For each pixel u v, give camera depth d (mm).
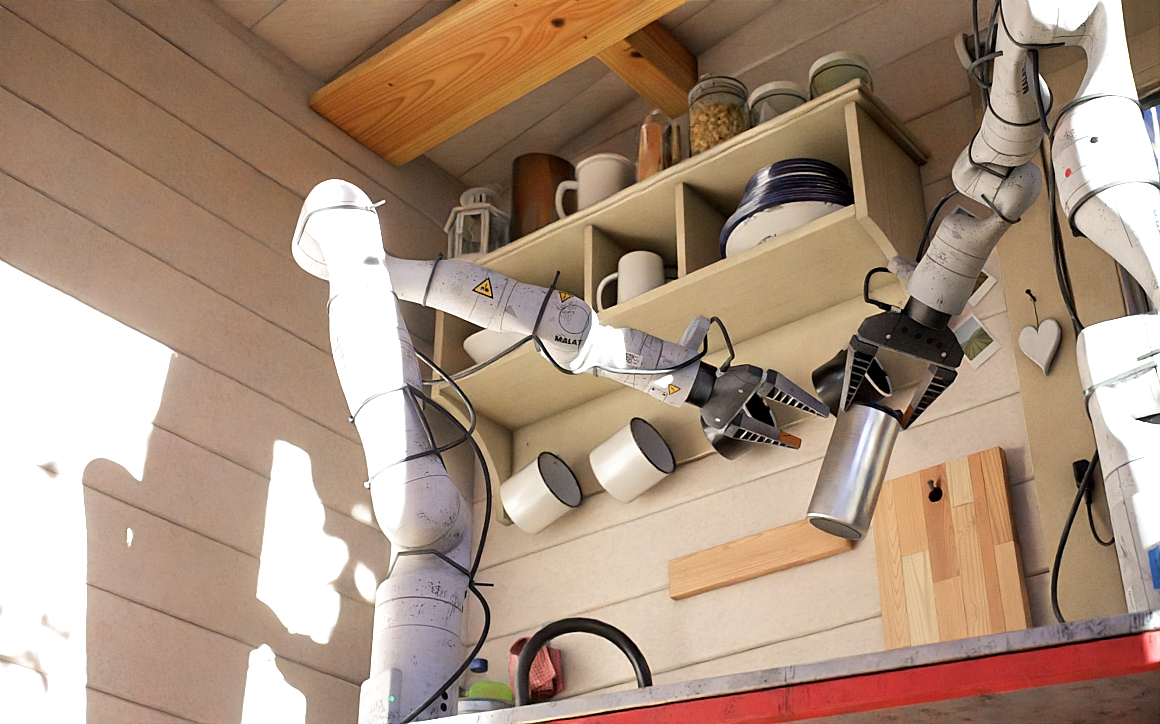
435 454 1694
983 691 1222
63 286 2342
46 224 2354
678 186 2628
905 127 2522
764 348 2628
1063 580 2107
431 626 1602
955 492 2260
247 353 2604
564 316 1924
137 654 2230
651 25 2956
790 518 2464
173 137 2631
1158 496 1318
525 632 2725
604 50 2873
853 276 2493
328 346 2770
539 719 1365
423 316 3017
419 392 1734
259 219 2735
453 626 1621
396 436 1705
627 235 2761
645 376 1953
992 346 2354
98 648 2181
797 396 1948
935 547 2243
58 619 2145
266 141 2818
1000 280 2398
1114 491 1356
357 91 2908
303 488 2604
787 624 2383
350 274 1835
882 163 2455
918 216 2507
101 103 2526
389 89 2906
